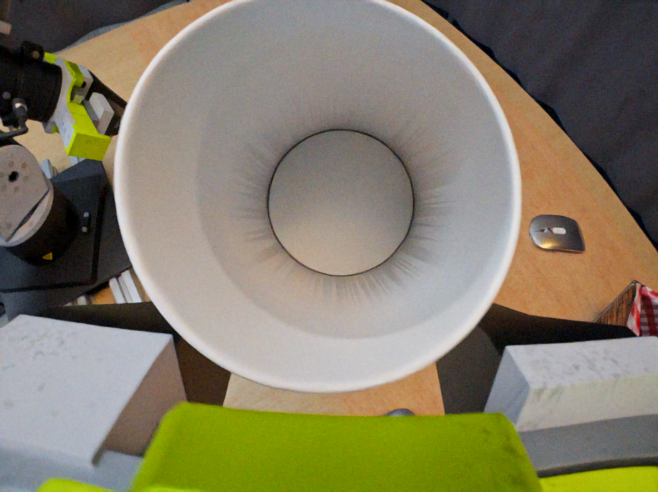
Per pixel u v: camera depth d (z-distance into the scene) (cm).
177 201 5.5
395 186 15.6
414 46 6.3
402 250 14.9
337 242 15.9
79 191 39.6
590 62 49.8
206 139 6.6
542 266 46.9
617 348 5.4
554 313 44.2
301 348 5.6
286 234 15.9
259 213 13.9
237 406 36.9
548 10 50.3
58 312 6.7
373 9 5.3
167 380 5.7
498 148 6.5
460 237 9.3
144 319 6.8
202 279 5.4
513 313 7.9
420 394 38.8
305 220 15.8
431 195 12.9
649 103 43.1
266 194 15.5
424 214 13.8
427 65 7.0
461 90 6.8
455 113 8.1
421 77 7.9
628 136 49.1
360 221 15.8
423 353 5.2
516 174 6.0
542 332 6.5
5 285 33.9
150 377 5.1
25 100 23.5
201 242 6.0
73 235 36.8
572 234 47.0
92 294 39.6
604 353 5.3
